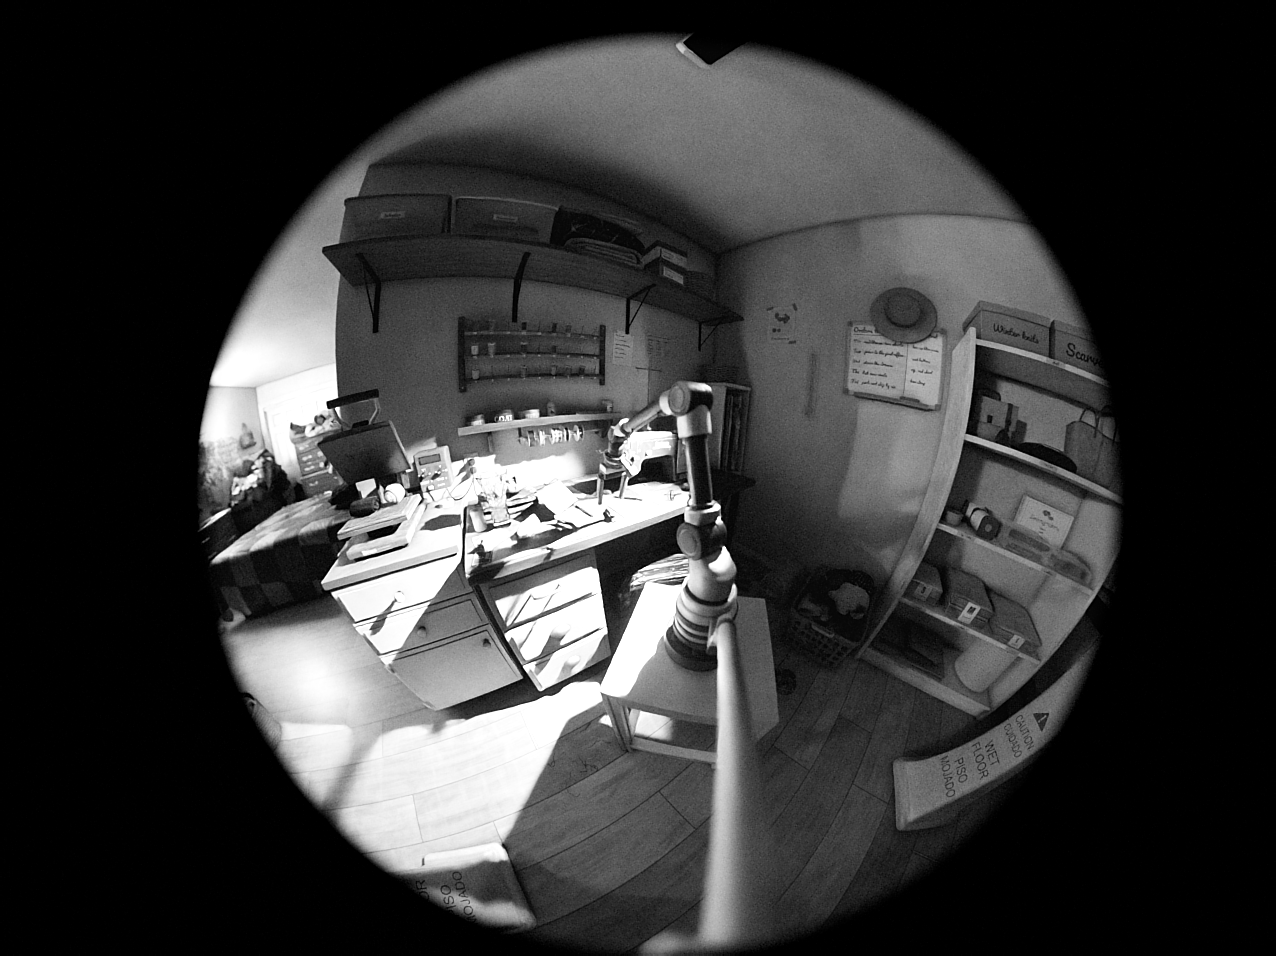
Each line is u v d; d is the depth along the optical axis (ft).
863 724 1.959
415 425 2.287
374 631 1.276
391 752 1.056
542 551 2.082
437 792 0.944
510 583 1.963
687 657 1.509
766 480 5.330
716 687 1.399
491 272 2.078
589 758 1.944
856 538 3.919
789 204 2.237
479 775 1.374
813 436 4.247
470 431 2.528
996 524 1.359
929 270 1.562
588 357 3.516
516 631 2.127
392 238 0.768
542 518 2.687
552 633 2.403
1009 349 0.782
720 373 4.622
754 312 4.369
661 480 4.131
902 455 2.988
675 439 3.782
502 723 2.121
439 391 2.381
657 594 2.314
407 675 1.534
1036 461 0.801
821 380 3.811
